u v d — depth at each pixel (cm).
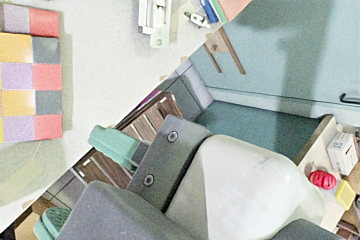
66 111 37.9
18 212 36.7
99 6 37.8
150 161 10.0
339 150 107.2
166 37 40.8
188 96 166.5
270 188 7.2
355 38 82.0
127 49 41.2
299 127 123.9
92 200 7.5
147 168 9.9
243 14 105.6
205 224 7.7
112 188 8.1
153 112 123.8
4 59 31.3
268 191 7.2
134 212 6.7
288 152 116.7
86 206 7.6
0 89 31.6
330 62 94.3
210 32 49.5
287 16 92.7
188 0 45.7
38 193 37.7
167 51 45.2
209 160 8.5
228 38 122.2
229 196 7.6
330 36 87.1
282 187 7.2
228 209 7.5
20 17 32.1
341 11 78.9
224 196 7.7
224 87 156.0
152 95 127.5
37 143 36.5
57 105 35.3
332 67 95.2
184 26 46.2
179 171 9.1
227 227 7.3
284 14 92.9
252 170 7.6
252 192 7.3
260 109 147.2
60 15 35.3
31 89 33.4
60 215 14.1
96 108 40.2
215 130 153.9
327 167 115.3
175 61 46.4
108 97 40.9
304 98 116.7
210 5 46.6
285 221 7.3
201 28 48.2
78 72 37.8
